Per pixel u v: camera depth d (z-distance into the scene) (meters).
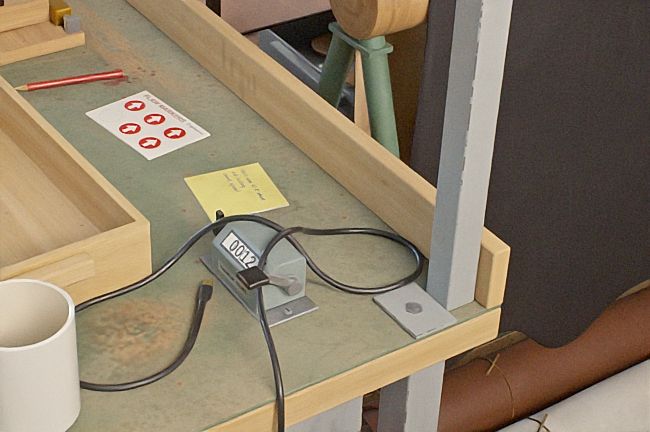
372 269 1.186
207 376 1.064
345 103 1.987
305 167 1.316
